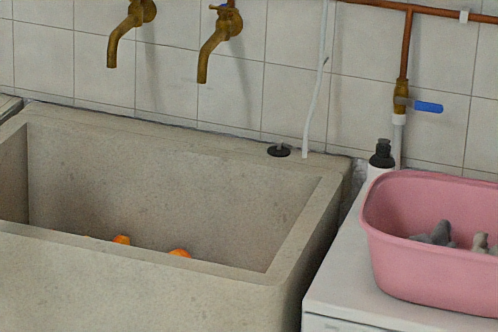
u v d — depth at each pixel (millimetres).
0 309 2697
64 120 3115
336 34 2926
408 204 2720
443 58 2871
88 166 3089
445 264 2453
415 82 2908
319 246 2783
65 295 2637
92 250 2581
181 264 2547
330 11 2912
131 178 3066
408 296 2516
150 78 3099
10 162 3046
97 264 2588
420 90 2911
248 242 3029
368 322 2494
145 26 3058
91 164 3085
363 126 2980
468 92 2880
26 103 3237
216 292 2529
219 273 2524
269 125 3048
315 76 2974
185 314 2567
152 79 3099
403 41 2842
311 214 2757
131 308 2600
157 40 3061
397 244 2455
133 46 3085
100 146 3062
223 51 3021
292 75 2990
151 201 3070
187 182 3025
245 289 2507
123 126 3101
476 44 2840
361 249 2703
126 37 3082
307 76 2980
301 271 2644
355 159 3026
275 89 3014
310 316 2526
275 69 2997
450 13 2809
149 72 3095
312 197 2826
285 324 2576
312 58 2961
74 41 3126
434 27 2854
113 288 2597
